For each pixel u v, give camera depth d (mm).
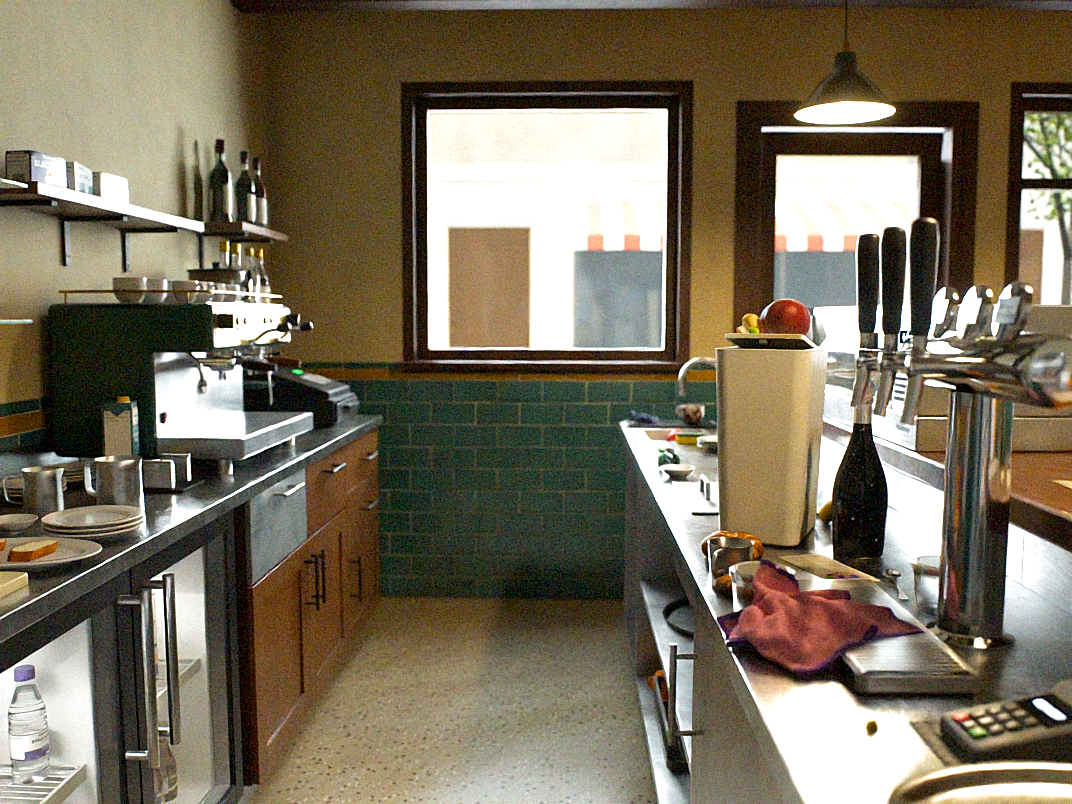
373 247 4224
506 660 3571
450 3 3696
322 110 4176
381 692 3258
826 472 2461
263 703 2424
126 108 2824
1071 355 955
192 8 3312
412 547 4345
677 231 4255
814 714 954
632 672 3450
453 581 4353
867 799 782
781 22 4073
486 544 4332
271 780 2625
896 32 4060
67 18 2474
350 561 3388
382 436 4302
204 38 3428
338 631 3263
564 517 4308
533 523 4315
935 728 912
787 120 4109
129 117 2845
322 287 4249
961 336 1107
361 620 3596
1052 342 957
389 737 2906
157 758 1691
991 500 1127
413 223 4207
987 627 1141
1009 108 4073
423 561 4350
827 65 4083
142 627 1663
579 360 4324
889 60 4072
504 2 3685
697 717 1476
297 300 4258
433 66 4142
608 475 4283
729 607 1312
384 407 4289
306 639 2830
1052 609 1294
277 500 2543
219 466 2399
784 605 1145
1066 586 1285
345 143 4186
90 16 2596
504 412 4273
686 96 4115
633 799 2531
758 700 991
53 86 2413
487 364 4195
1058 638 1175
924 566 1266
